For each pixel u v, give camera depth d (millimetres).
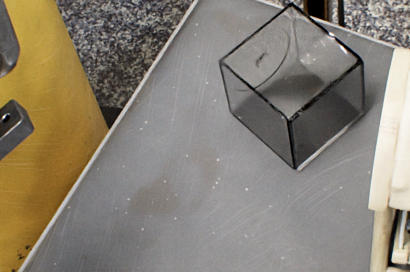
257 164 879
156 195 877
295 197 859
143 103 926
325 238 839
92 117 1151
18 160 1008
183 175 883
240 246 844
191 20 965
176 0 1638
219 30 951
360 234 836
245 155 885
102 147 921
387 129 699
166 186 880
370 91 899
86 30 1633
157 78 936
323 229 843
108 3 1653
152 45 1603
